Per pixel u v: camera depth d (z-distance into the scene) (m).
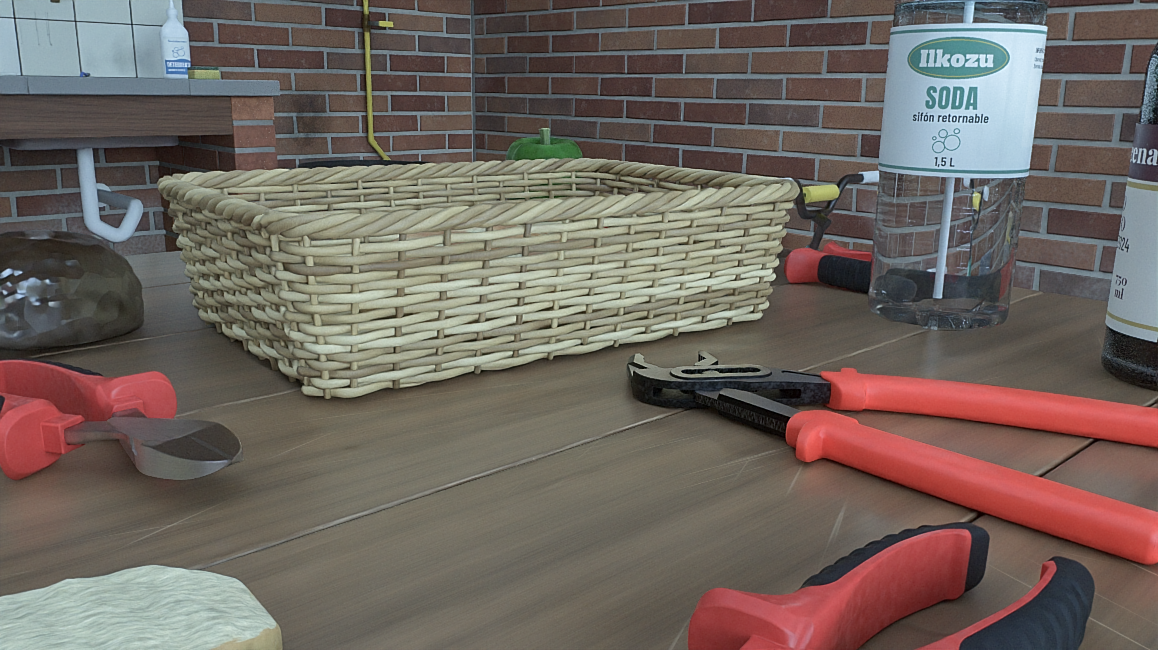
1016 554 0.303
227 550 0.298
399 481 0.352
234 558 0.296
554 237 0.475
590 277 0.501
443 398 0.446
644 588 0.279
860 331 0.583
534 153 0.946
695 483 0.354
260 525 0.315
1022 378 0.492
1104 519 0.300
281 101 3.167
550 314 0.488
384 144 3.463
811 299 0.671
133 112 2.314
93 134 2.262
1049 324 0.609
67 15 2.679
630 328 0.532
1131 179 0.477
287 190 0.614
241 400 0.440
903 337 0.573
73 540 0.303
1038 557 0.302
